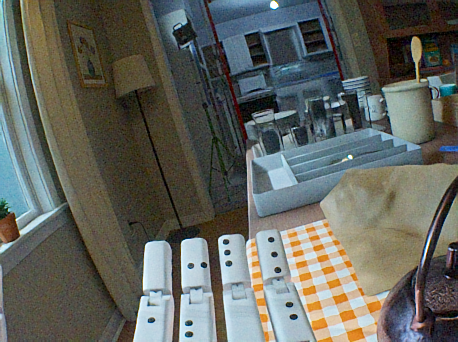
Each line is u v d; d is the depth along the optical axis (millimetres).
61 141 1359
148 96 2500
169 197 2498
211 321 120
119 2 2279
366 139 791
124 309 1475
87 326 1244
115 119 2258
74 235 1405
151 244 156
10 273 890
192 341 109
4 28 1052
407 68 2005
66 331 1083
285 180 781
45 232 1167
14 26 1113
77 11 1857
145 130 2577
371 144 718
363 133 863
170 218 2781
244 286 145
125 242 1759
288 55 6154
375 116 1167
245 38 6129
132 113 2542
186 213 2761
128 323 1538
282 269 144
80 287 1312
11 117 1165
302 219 554
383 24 1925
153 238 2412
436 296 174
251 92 5855
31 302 947
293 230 522
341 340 259
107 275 1422
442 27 1876
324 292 342
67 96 1431
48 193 1266
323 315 304
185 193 2711
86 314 1276
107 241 1507
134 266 1795
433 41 2131
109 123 2138
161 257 151
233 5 4678
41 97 1191
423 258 147
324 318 299
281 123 1321
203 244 157
